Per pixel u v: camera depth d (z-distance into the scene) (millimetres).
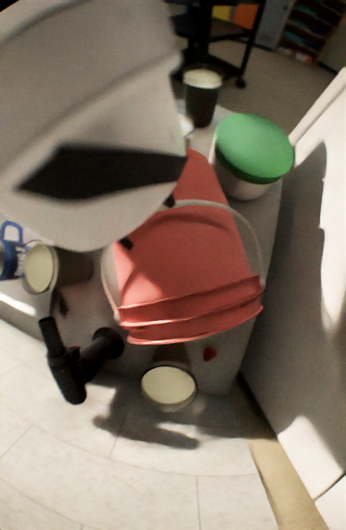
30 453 94
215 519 71
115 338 327
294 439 155
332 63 1024
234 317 171
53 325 171
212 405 297
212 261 174
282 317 307
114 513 64
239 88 1233
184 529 57
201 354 337
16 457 77
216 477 135
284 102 1233
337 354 157
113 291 337
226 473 142
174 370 219
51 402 191
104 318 337
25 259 217
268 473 141
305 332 231
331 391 142
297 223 320
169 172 61
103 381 293
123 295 203
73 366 184
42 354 294
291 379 223
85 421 185
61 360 171
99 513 59
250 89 1233
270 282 392
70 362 180
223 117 336
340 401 123
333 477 65
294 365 229
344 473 59
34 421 142
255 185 263
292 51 1202
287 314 293
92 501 71
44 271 218
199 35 536
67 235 58
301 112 1233
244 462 161
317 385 168
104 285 208
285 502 82
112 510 68
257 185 263
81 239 63
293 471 135
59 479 81
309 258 265
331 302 194
